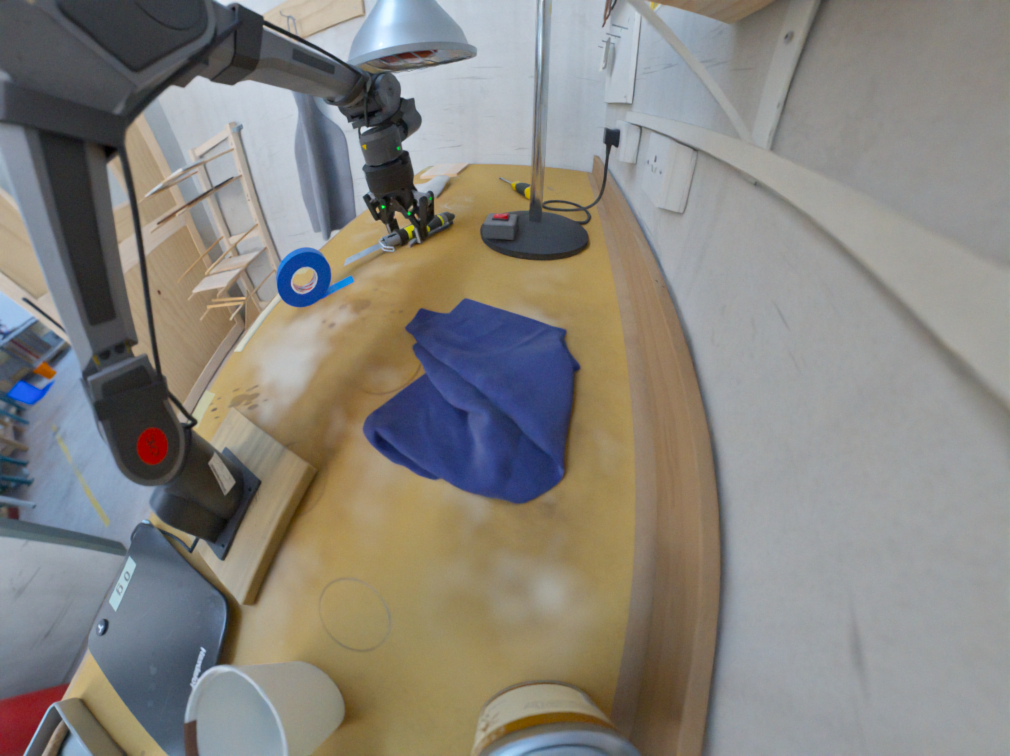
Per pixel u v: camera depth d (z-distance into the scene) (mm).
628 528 222
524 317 371
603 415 289
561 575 201
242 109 608
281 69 112
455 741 107
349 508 229
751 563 119
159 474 103
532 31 490
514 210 593
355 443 268
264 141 773
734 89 116
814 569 69
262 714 79
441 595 190
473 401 265
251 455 231
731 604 119
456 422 276
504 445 242
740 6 60
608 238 523
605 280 430
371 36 178
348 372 320
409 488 244
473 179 763
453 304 389
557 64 586
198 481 146
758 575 108
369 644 157
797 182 81
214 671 66
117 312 73
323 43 471
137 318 730
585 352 339
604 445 270
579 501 239
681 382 226
